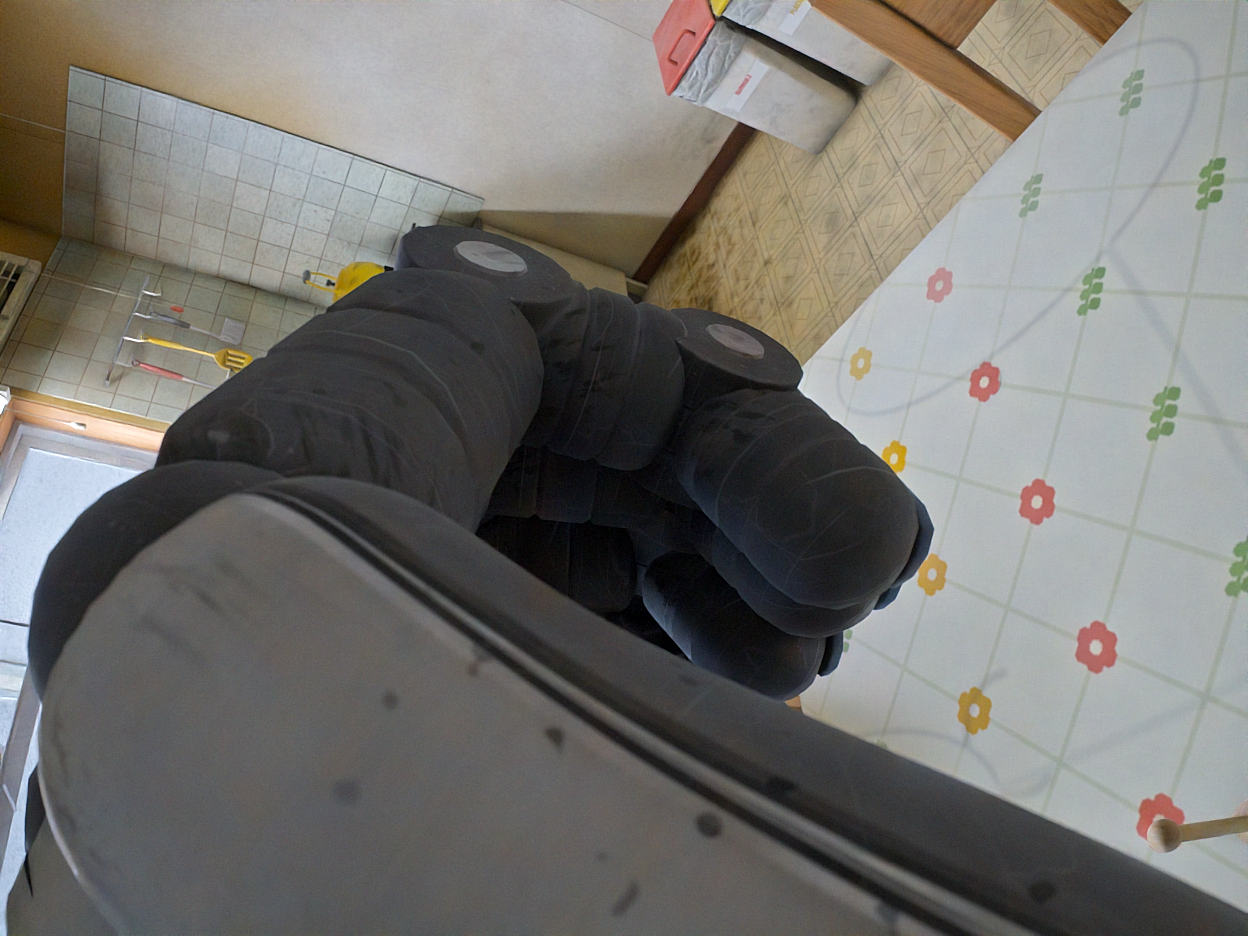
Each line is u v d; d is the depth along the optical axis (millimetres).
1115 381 443
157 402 2251
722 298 2320
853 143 1911
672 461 95
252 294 2633
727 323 101
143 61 1995
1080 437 457
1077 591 438
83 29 1897
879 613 572
